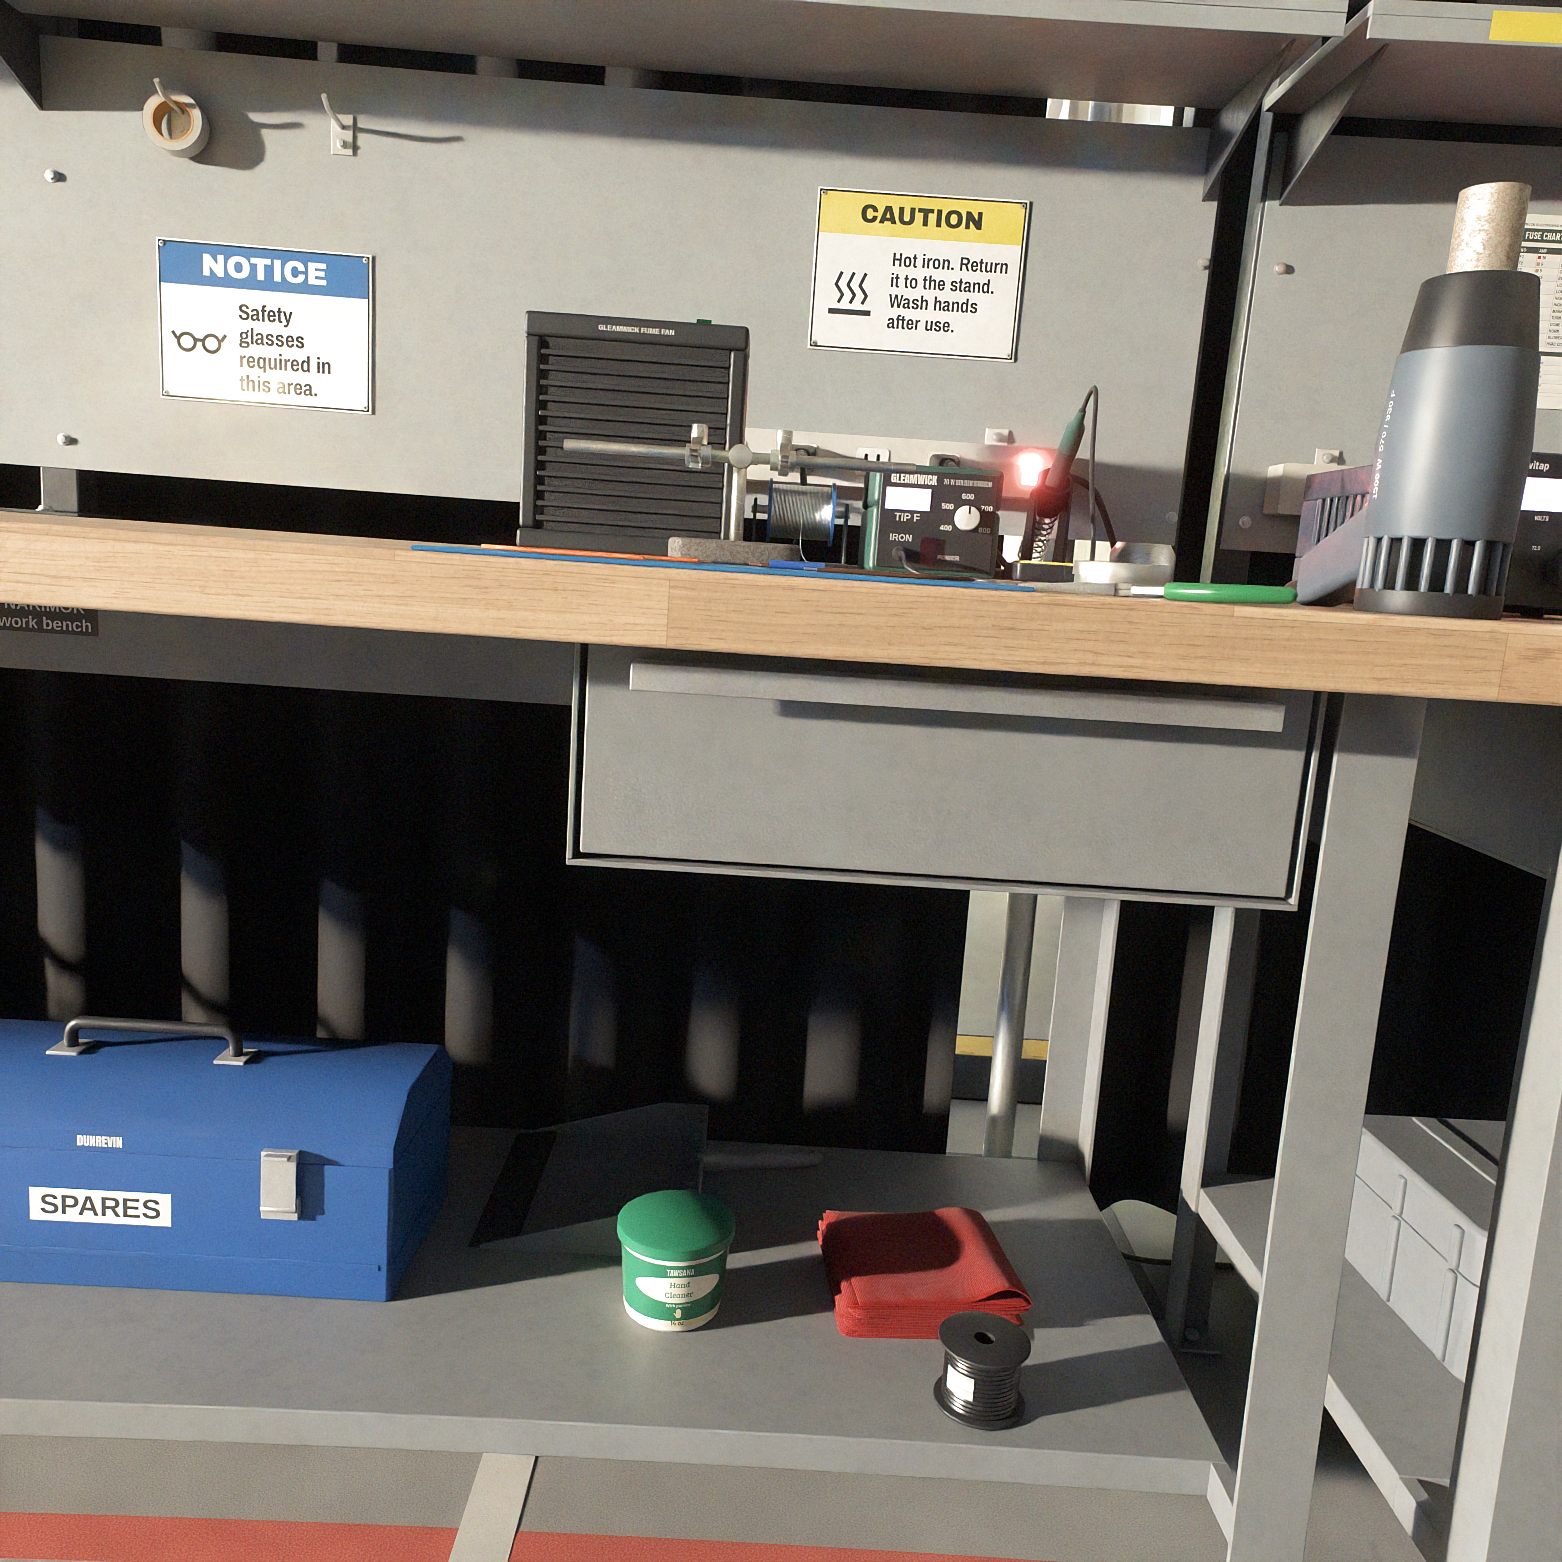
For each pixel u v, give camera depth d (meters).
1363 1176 1.294
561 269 1.353
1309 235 1.351
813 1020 1.700
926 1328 1.140
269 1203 1.112
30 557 0.698
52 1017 1.671
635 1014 1.678
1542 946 0.856
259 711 1.615
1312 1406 0.866
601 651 0.778
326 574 0.700
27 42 1.295
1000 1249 1.230
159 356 1.366
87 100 1.324
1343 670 0.712
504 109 1.326
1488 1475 0.886
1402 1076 1.721
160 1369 1.034
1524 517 0.911
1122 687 0.783
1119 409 1.380
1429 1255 1.179
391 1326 1.105
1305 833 0.799
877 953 1.657
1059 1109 1.484
